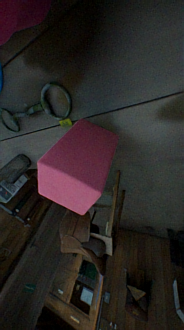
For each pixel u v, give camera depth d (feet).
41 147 1.274
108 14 0.511
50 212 8.415
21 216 7.389
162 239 7.791
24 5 0.409
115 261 7.783
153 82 0.609
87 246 3.625
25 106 0.985
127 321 5.850
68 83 0.750
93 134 0.597
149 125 0.754
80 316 16.874
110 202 5.216
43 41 0.650
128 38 0.537
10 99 0.989
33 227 8.100
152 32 0.502
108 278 7.278
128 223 8.225
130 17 0.496
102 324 5.993
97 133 0.614
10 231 6.782
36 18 0.520
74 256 22.832
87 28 0.560
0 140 1.504
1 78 0.870
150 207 6.143
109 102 0.744
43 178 0.456
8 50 0.742
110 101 0.738
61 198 0.518
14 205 7.056
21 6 0.400
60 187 0.455
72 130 0.568
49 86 0.782
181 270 6.490
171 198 5.191
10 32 0.409
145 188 5.329
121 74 0.631
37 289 7.181
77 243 3.826
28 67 0.769
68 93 0.793
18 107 1.017
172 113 0.668
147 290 6.374
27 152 1.429
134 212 7.000
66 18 0.562
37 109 0.903
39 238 7.504
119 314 6.098
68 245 3.958
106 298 6.547
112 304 6.434
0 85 0.902
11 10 0.354
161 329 5.368
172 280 6.333
